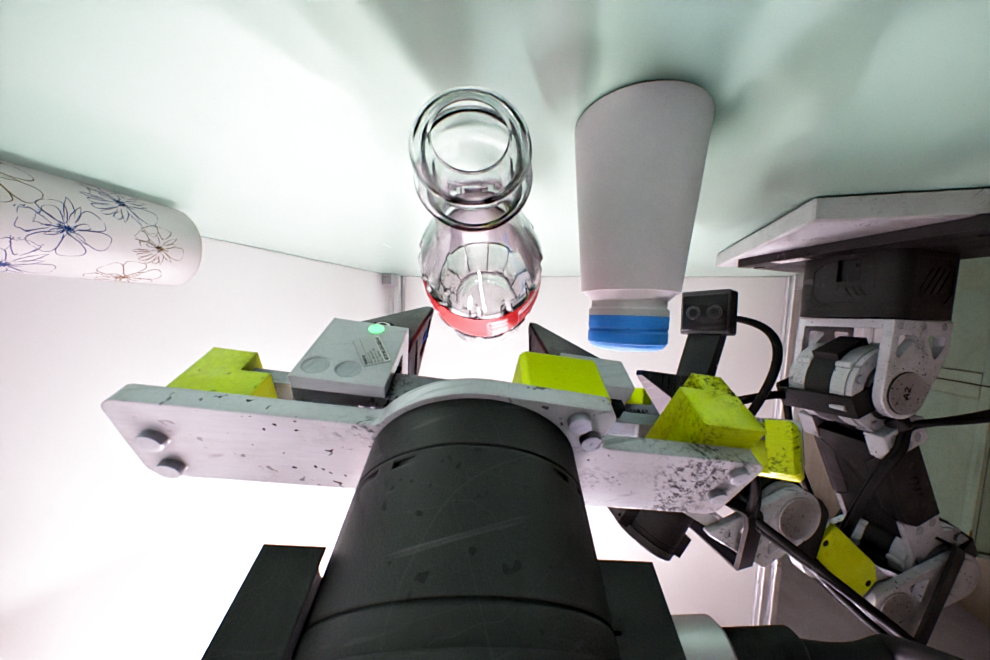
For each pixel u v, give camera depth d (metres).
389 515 0.052
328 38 0.112
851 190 0.219
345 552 0.052
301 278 0.586
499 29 0.106
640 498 0.098
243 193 0.268
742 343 0.638
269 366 0.539
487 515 0.050
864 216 0.223
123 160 0.214
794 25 0.101
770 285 0.619
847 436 0.311
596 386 0.082
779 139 0.162
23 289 0.307
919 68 0.115
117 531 0.377
